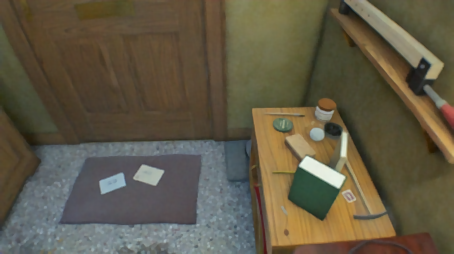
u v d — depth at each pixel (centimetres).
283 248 70.8
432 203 59.0
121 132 174.7
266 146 95.5
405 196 69.7
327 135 98.2
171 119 168.1
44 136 172.1
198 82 148.8
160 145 179.0
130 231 133.8
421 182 63.2
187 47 133.3
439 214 56.4
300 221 74.2
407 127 68.9
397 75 63.9
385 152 79.8
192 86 150.5
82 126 169.2
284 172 86.1
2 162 132.0
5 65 133.1
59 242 127.3
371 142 88.1
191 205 144.5
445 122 50.8
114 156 170.1
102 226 135.3
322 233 71.4
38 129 169.3
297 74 147.5
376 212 75.8
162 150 175.6
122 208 142.7
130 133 175.7
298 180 70.8
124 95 153.1
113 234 132.2
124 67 139.9
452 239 51.6
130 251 126.0
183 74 145.3
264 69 144.4
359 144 96.5
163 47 133.0
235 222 138.4
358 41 78.8
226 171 163.0
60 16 117.4
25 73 137.9
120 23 122.5
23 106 154.6
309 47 135.9
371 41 78.2
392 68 66.4
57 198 146.8
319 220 74.3
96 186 153.2
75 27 122.0
